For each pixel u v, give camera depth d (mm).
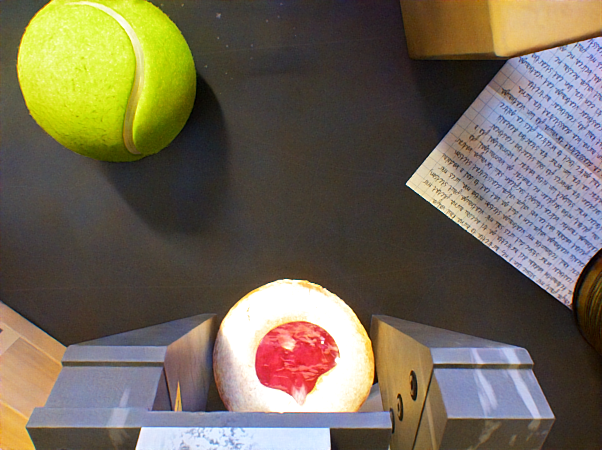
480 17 134
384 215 261
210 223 263
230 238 265
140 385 122
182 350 148
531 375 126
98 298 276
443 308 277
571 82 240
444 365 127
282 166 253
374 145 250
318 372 204
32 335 273
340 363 204
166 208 260
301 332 208
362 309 278
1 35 235
